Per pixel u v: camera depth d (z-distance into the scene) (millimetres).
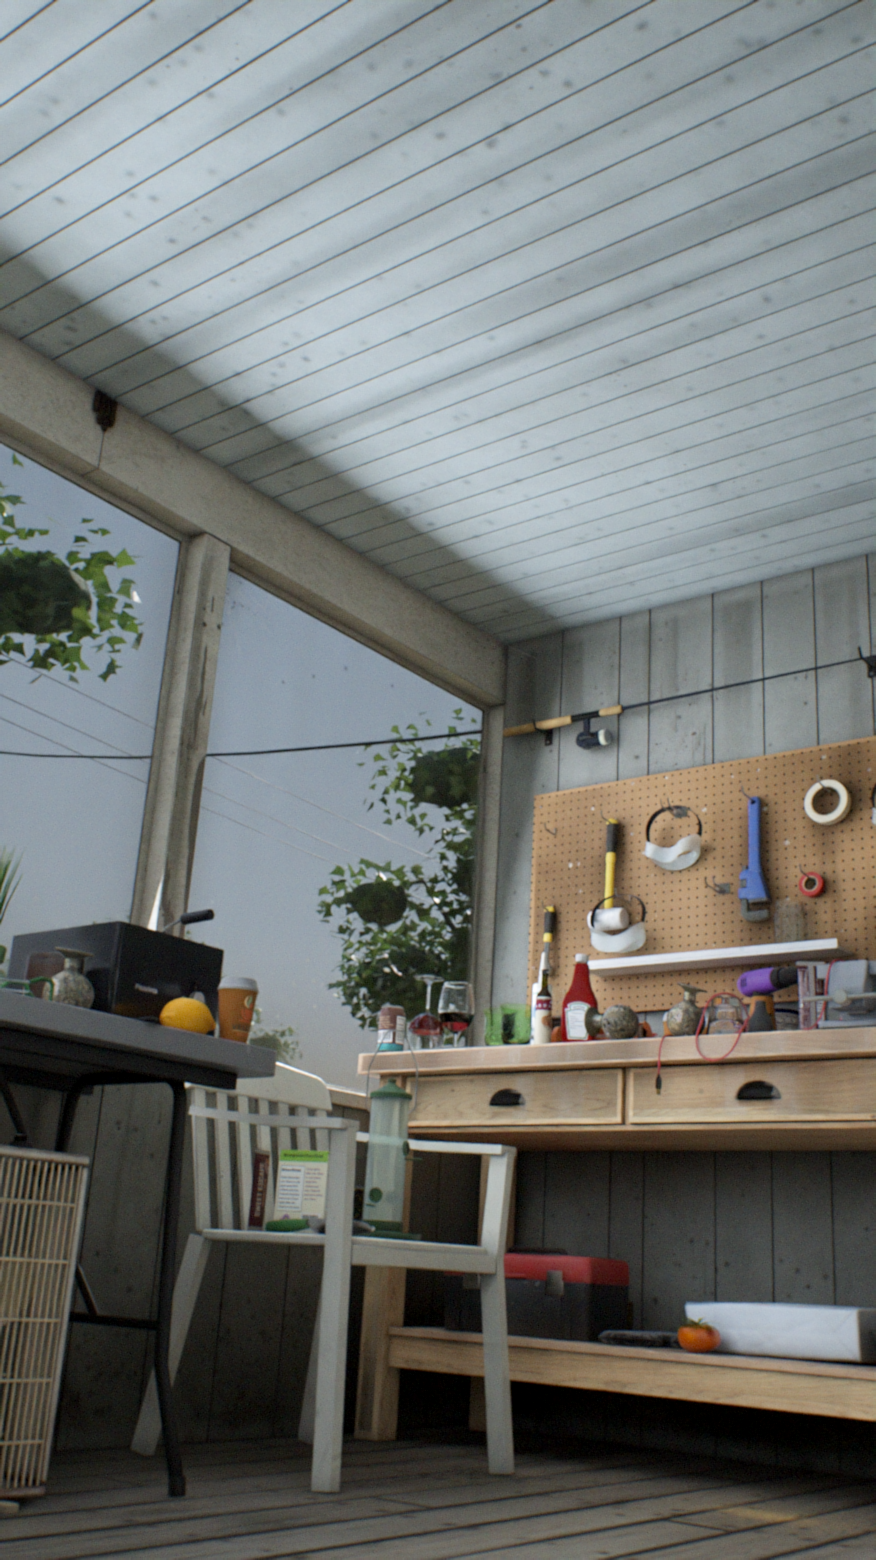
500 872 4283
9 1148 2267
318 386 3263
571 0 2239
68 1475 2525
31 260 2904
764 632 3970
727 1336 3030
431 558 4017
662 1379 2954
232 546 3612
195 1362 3090
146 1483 2490
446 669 4270
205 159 2609
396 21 2296
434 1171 3832
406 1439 3361
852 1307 2988
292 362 3181
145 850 3305
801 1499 2783
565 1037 3288
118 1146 3017
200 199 2708
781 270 2802
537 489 3633
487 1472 2893
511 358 3121
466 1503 2485
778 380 3140
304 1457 2950
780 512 3671
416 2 2260
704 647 4077
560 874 4118
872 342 2997
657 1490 2786
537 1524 2317
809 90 2380
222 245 2828
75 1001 2421
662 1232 3628
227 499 3620
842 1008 2841
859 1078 2877
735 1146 3388
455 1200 3884
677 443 3398
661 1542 2223
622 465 3503
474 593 4208
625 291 2888
